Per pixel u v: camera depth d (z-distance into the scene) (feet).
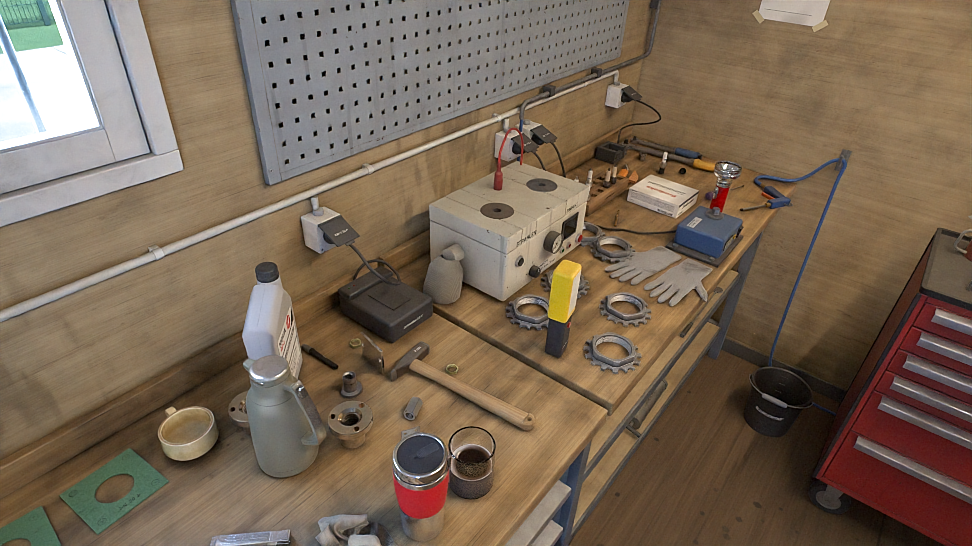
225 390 3.851
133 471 3.298
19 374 3.058
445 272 4.618
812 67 6.510
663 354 6.338
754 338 8.390
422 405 3.811
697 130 7.629
